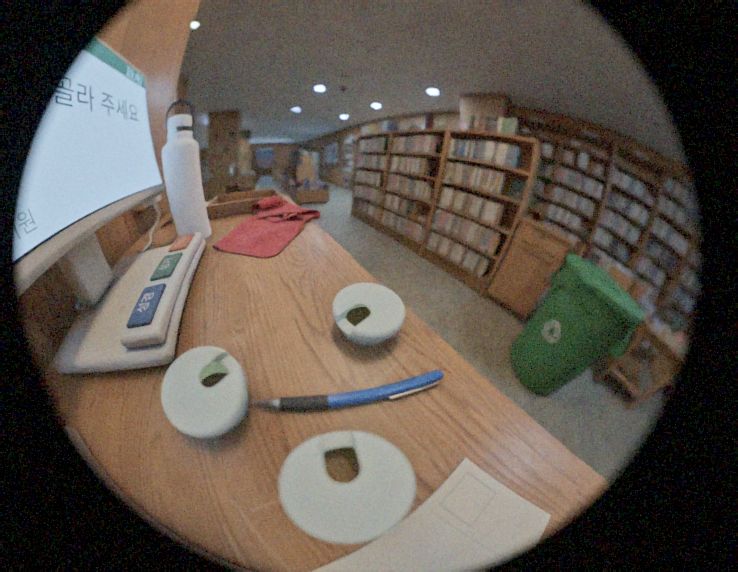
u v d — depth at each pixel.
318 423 0.078
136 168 0.114
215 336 0.117
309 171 4.751
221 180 3.718
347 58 1.520
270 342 0.127
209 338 0.113
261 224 0.339
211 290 0.165
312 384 0.102
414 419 0.083
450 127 3.082
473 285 1.652
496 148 1.125
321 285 0.202
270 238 0.286
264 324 0.142
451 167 1.581
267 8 0.428
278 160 8.277
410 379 0.104
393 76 1.945
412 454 0.061
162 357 0.068
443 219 1.825
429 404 0.092
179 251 0.165
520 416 0.065
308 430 0.072
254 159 8.129
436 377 0.104
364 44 1.178
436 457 0.056
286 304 0.168
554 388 0.486
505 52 0.641
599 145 0.740
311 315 0.160
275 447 0.058
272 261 0.235
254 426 0.066
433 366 0.120
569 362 0.434
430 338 0.146
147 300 0.085
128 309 0.080
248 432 0.061
